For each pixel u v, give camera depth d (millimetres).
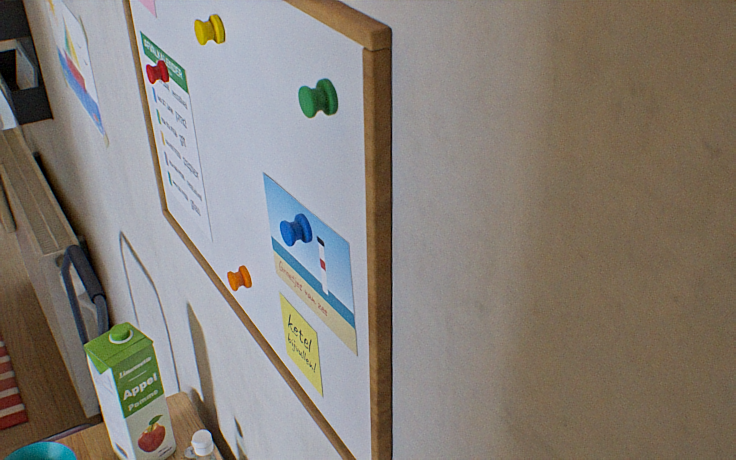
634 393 361
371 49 448
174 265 1176
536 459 452
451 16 395
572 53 330
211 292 1022
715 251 296
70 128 1699
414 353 550
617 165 327
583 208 353
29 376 2558
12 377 2544
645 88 302
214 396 1211
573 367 395
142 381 1103
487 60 381
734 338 301
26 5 1719
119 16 1006
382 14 452
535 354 421
